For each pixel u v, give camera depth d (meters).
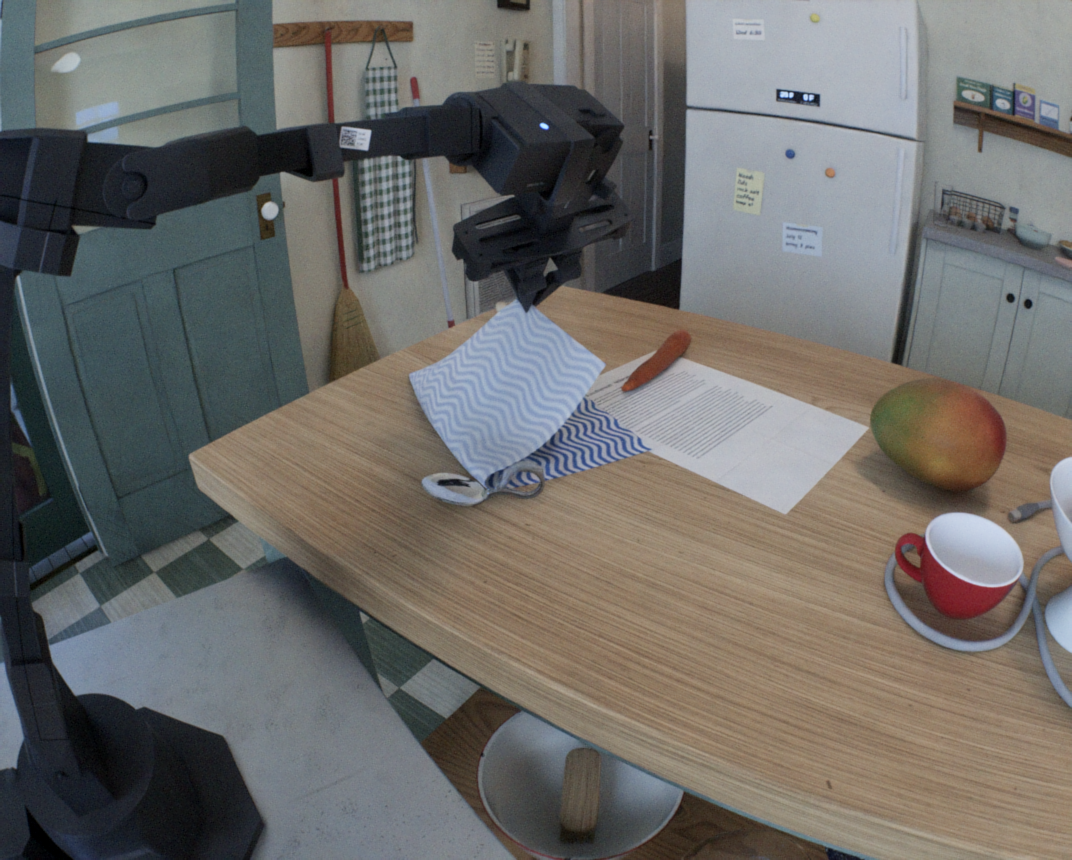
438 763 1.013
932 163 2.159
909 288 2.310
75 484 1.669
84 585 1.647
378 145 0.299
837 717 0.334
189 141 0.207
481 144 0.341
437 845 0.350
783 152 1.864
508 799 0.942
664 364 0.760
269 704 0.447
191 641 0.498
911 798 0.271
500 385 0.605
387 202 2.374
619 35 3.402
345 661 0.494
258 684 0.464
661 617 0.425
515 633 0.416
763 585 0.446
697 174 2.078
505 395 0.603
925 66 1.818
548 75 2.989
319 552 0.496
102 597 1.611
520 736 1.007
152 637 0.496
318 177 0.275
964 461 0.481
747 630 0.408
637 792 0.951
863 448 0.609
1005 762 0.272
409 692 1.415
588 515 0.530
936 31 1.868
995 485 0.536
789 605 0.426
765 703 0.352
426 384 0.664
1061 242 1.782
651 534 0.505
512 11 2.625
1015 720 0.298
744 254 2.104
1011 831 0.228
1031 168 1.872
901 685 0.347
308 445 0.635
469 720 1.101
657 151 4.094
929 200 2.238
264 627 0.523
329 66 1.921
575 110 0.379
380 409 0.701
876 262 1.830
